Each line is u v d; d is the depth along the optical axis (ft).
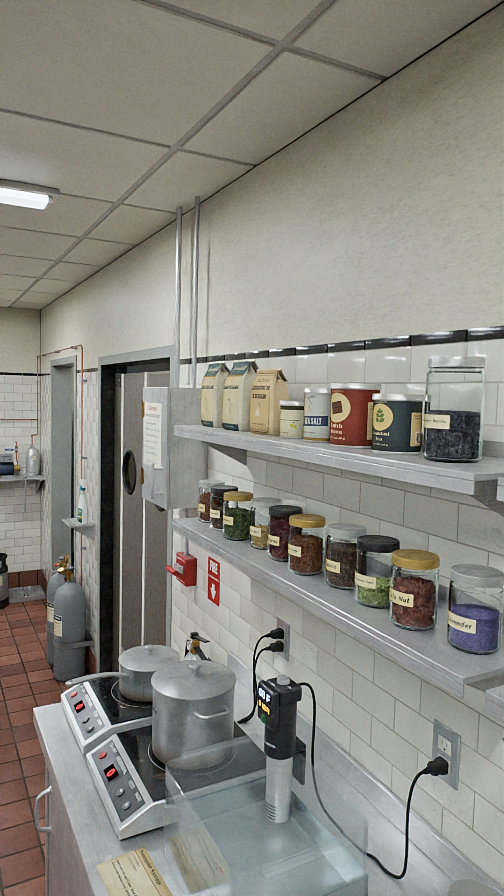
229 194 6.830
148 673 5.603
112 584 12.366
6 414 17.951
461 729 3.934
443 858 4.018
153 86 4.669
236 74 4.462
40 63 4.380
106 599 12.333
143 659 5.759
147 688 5.614
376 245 4.621
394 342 4.424
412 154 4.267
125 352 10.485
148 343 9.393
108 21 3.860
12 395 17.985
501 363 3.619
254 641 6.434
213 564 7.318
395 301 4.443
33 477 17.699
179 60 4.293
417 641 3.346
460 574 3.205
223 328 7.017
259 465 6.281
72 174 6.627
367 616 3.708
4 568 16.782
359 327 4.816
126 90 4.742
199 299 7.620
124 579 11.612
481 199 3.744
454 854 3.932
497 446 3.630
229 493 5.603
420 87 4.189
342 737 5.077
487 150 3.699
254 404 5.246
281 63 4.298
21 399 18.110
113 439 12.132
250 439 4.817
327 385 5.195
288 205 5.728
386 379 4.527
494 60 3.645
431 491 4.139
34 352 18.181
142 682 5.608
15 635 15.004
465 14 3.699
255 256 6.314
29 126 5.439
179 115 5.147
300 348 5.537
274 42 4.078
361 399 3.997
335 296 5.092
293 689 4.077
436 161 4.068
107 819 4.433
